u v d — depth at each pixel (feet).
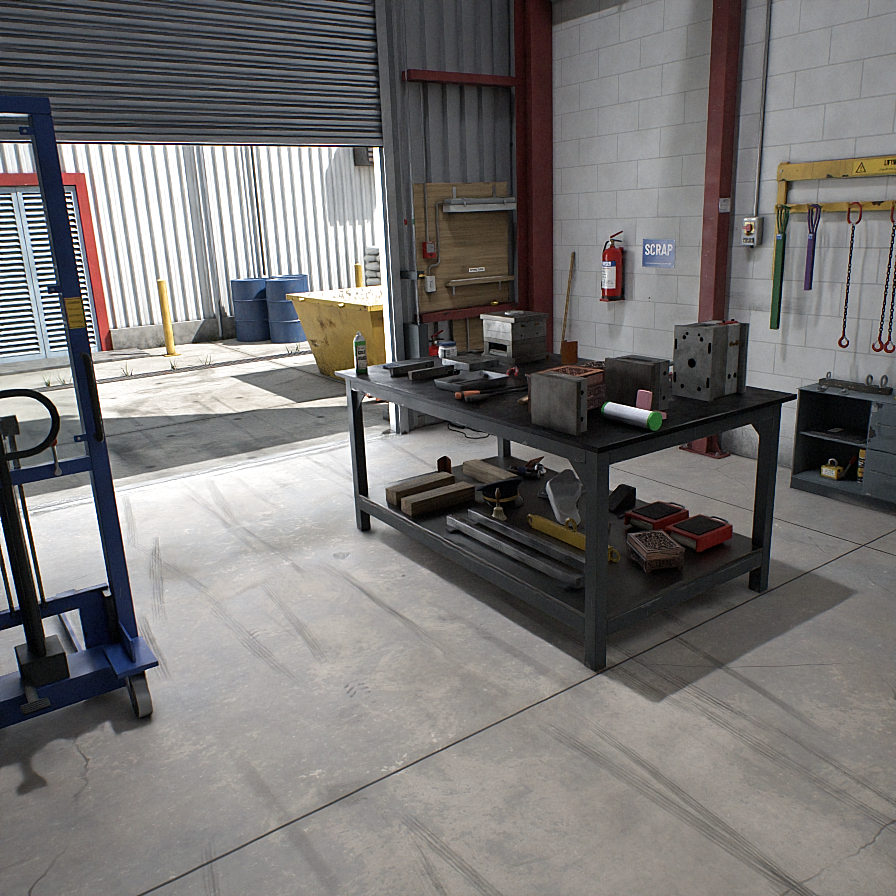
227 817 7.661
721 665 9.825
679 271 18.325
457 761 8.306
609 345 20.587
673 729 8.665
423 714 9.113
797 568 12.321
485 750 8.457
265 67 17.016
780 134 15.697
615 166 19.290
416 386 12.383
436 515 13.155
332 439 20.684
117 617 9.552
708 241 16.882
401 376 13.209
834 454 15.970
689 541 11.392
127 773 8.341
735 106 16.179
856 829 7.186
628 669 9.825
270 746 8.672
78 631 10.731
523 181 21.351
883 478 14.146
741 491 15.702
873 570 12.146
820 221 15.368
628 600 10.035
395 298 19.880
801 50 15.040
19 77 14.587
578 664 9.980
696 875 6.768
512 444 19.546
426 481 14.096
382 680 9.818
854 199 14.758
